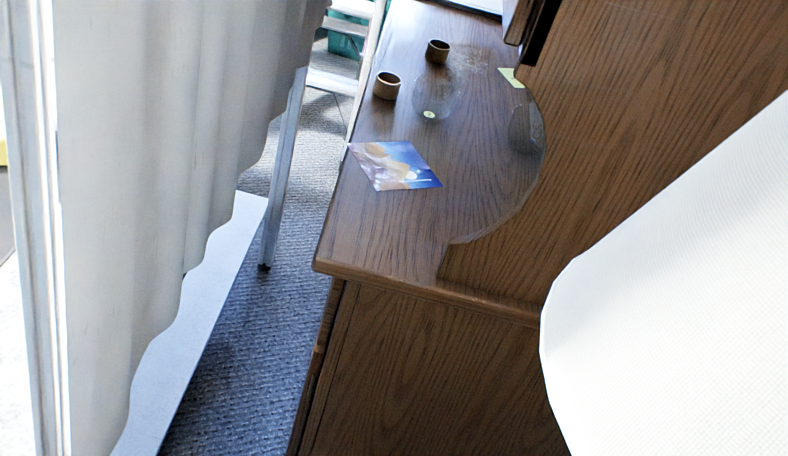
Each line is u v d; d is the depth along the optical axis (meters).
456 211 1.067
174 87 0.626
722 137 0.777
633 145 0.794
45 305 0.514
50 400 0.579
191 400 1.734
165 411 1.427
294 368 1.878
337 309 1.021
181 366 1.516
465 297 0.930
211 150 0.810
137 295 0.693
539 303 0.945
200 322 1.616
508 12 0.777
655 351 0.283
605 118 0.778
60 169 0.442
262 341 1.921
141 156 0.589
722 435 0.256
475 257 0.910
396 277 0.924
